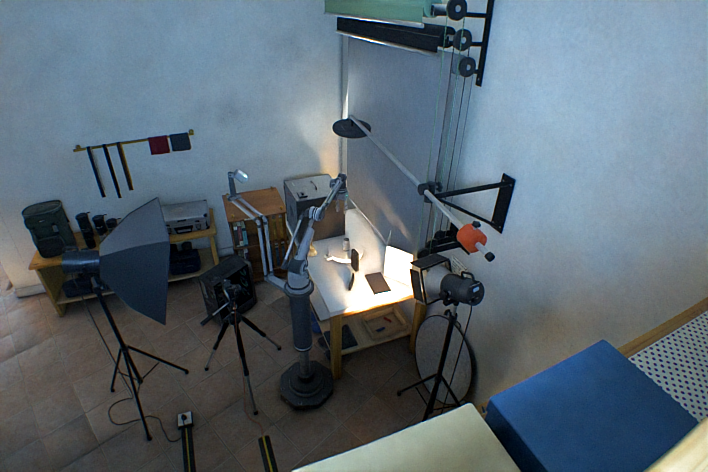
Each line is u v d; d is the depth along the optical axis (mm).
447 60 1703
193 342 2865
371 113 2569
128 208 3213
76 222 3091
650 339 789
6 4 2120
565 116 1341
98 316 3048
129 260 1749
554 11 1276
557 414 527
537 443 490
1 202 2755
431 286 1756
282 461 2128
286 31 2975
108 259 1764
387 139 2418
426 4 1483
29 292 3202
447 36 1560
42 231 2700
